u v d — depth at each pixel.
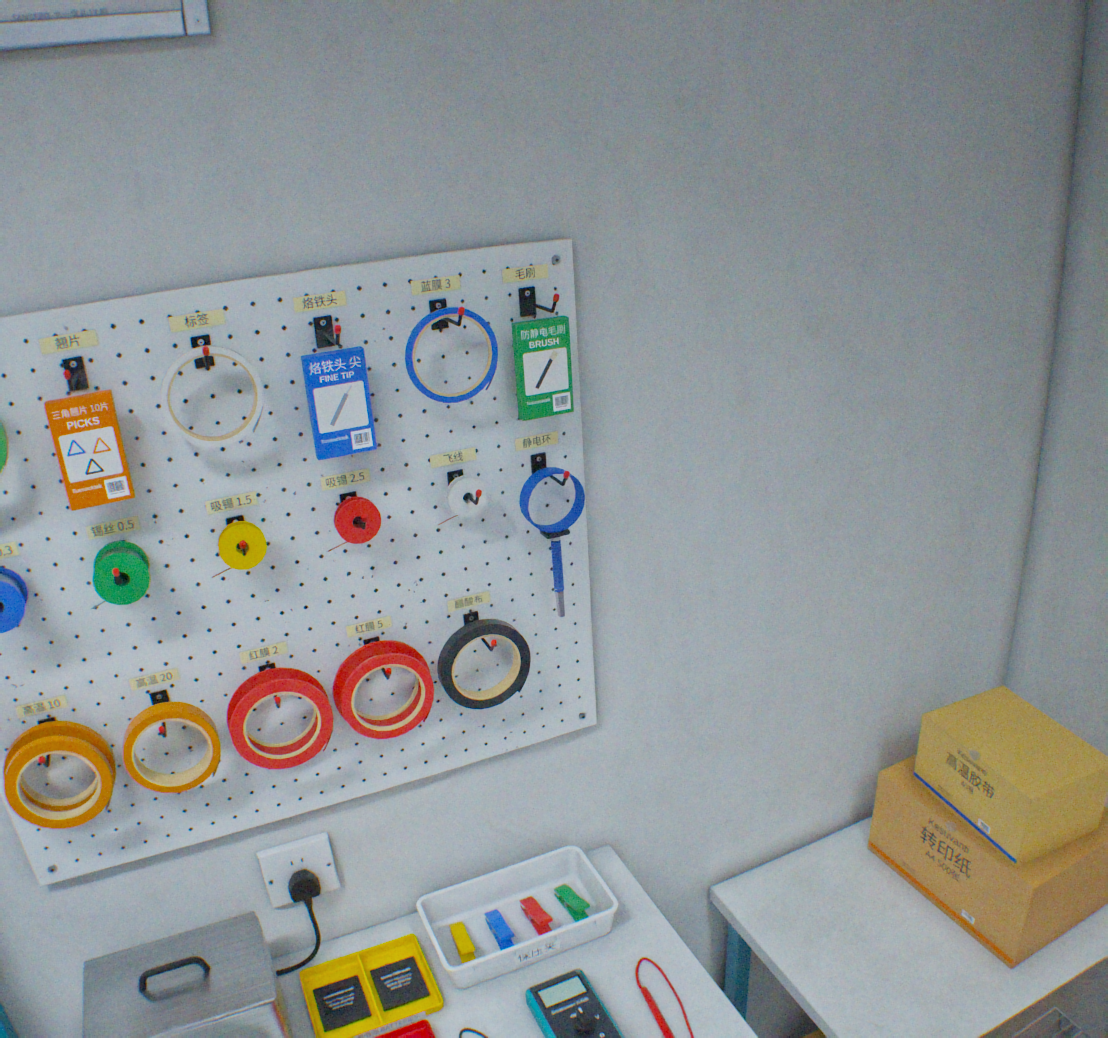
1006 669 1.558
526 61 0.876
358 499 0.915
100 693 0.894
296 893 1.056
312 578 0.951
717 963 1.496
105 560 0.807
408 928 1.149
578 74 0.902
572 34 0.885
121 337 0.795
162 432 0.838
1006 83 1.132
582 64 0.900
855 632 1.350
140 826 0.960
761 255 1.064
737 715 1.302
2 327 0.749
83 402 0.765
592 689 1.156
